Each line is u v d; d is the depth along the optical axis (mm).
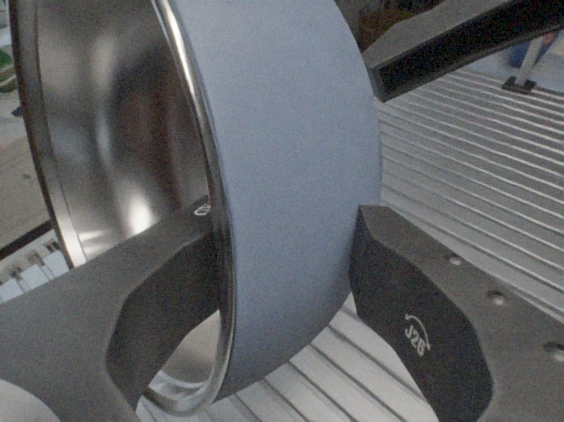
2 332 56
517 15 152
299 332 116
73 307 62
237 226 84
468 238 592
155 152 247
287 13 94
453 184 682
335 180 100
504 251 570
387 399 433
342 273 116
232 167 81
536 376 54
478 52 154
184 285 87
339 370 472
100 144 239
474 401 58
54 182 226
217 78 80
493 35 154
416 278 81
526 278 535
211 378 103
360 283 100
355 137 106
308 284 104
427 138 790
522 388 52
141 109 237
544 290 520
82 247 228
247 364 108
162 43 207
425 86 941
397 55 145
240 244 85
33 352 53
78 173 233
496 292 71
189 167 239
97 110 231
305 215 95
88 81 219
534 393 51
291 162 89
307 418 424
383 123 847
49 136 219
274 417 427
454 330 69
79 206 233
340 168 101
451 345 70
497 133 792
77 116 225
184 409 129
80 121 227
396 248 87
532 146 746
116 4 189
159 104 233
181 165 243
